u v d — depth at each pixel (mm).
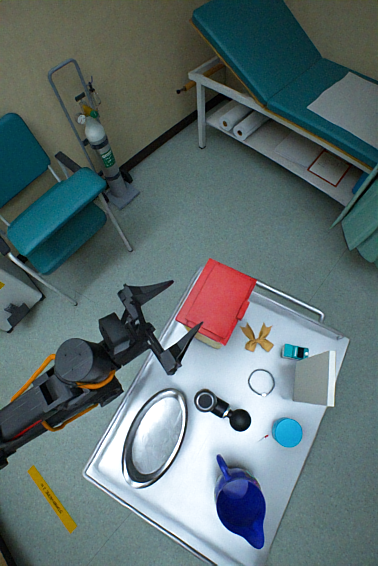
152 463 594
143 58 1532
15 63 1079
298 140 1827
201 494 566
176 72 1794
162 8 1404
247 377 663
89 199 1150
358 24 1352
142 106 1784
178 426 625
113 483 582
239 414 569
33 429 484
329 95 1384
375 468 1275
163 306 1682
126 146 1924
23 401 415
